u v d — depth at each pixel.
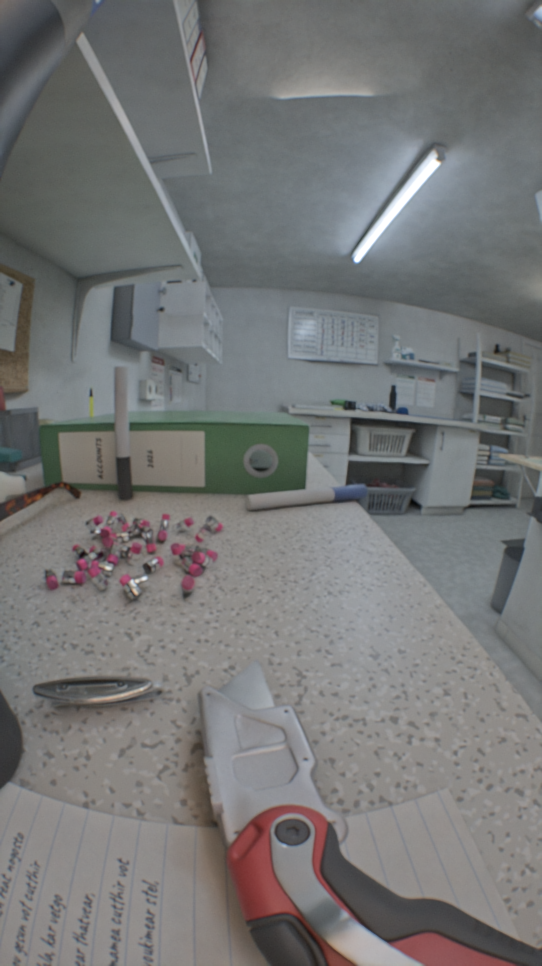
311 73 0.424
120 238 0.480
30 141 0.158
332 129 0.697
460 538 2.268
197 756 0.074
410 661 0.117
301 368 2.928
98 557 0.190
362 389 2.997
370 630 0.139
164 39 0.163
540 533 1.006
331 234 1.597
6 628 0.112
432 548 2.112
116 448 0.297
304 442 0.336
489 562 1.858
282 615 0.152
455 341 2.888
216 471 0.340
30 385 0.546
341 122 0.651
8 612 0.123
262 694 0.092
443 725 0.082
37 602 0.137
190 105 0.372
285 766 0.063
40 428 0.318
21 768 0.052
